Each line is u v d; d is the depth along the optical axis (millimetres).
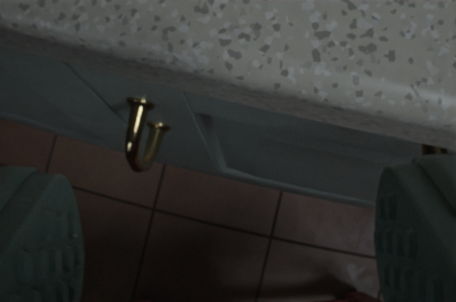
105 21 163
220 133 547
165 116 475
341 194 769
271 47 162
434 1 167
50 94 515
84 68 373
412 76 161
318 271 1007
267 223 1027
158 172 1045
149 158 500
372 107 163
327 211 1035
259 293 994
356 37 163
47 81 455
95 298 980
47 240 58
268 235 1022
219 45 162
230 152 650
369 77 161
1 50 385
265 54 162
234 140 551
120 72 186
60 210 63
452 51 163
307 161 545
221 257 1009
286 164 596
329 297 995
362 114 168
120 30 163
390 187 65
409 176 62
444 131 166
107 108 509
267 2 165
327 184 690
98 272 993
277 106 181
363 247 1020
